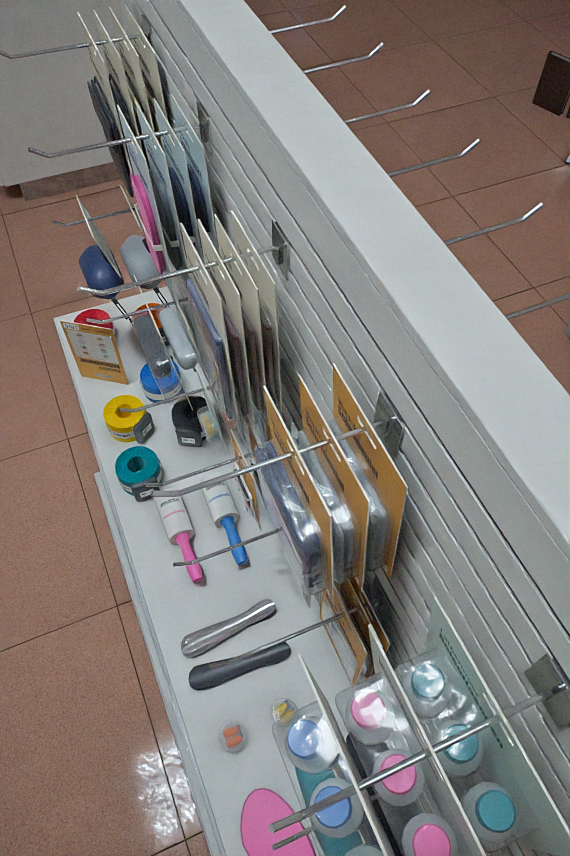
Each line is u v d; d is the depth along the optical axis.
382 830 0.491
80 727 1.662
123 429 1.207
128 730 1.660
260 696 0.996
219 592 1.084
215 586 1.090
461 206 2.821
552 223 2.767
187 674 1.012
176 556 1.118
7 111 2.474
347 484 0.539
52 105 2.522
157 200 0.834
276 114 0.594
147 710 1.686
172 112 0.919
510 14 3.782
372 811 0.457
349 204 0.525
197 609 1.068
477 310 0.463
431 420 0.475
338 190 0.535
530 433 0.405
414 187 2.889
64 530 1.961
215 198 0.851
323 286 0.590
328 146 0.568
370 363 0.547
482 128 3.146
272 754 0.952
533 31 3.675
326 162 0.555
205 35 0.672
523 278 2.582
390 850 0.467
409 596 0.653
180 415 1.219
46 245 2.650
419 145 3.062
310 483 0.510
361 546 0.582
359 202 0.527
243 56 0.649
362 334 0.542
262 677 1.011
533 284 2.564
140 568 1.106
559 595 0.391
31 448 2.118
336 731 0.456
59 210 2.771
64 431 2.156
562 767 0.461
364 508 0.514
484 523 0.451
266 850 0.879
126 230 2.706
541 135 3.120
